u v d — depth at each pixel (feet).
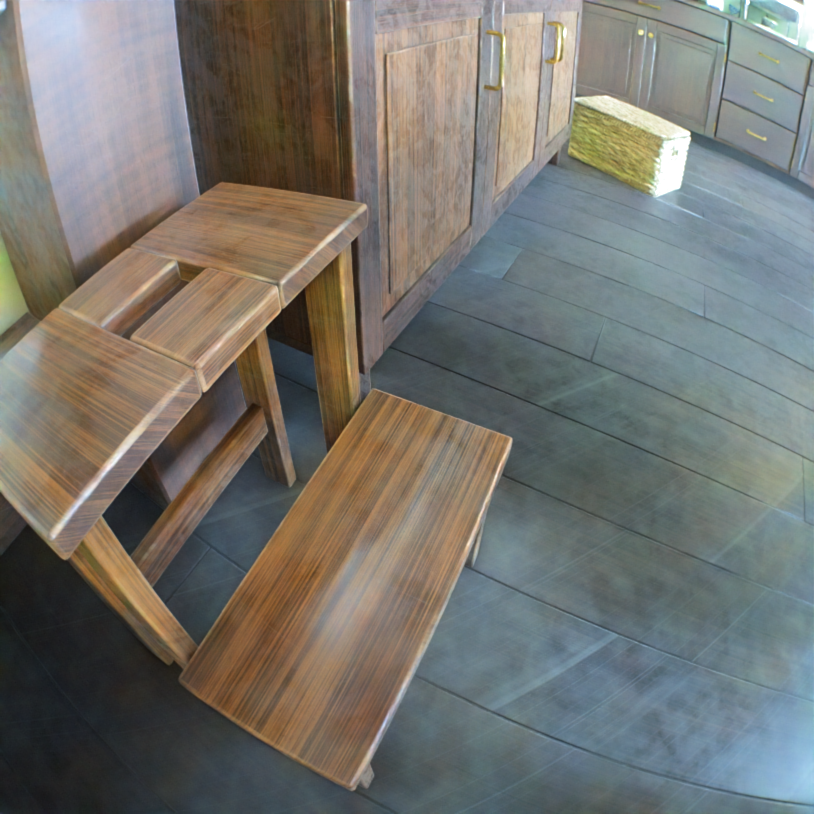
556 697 1.940
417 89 2.246
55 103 1.243
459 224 3.354
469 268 4.190
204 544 2.494
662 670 1.956
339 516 1.736
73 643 2.040
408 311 3.010
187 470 2.551
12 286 2.077
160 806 1.552
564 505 2.639
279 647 1.413
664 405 3.115
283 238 1.480
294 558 1.624
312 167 2.122
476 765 1.759
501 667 2.061
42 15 1.019
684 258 4.465
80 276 1.628
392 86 2.053
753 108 6.321
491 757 1.779
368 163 2.110
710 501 2.583
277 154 2.170
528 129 4.057
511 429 3.008
